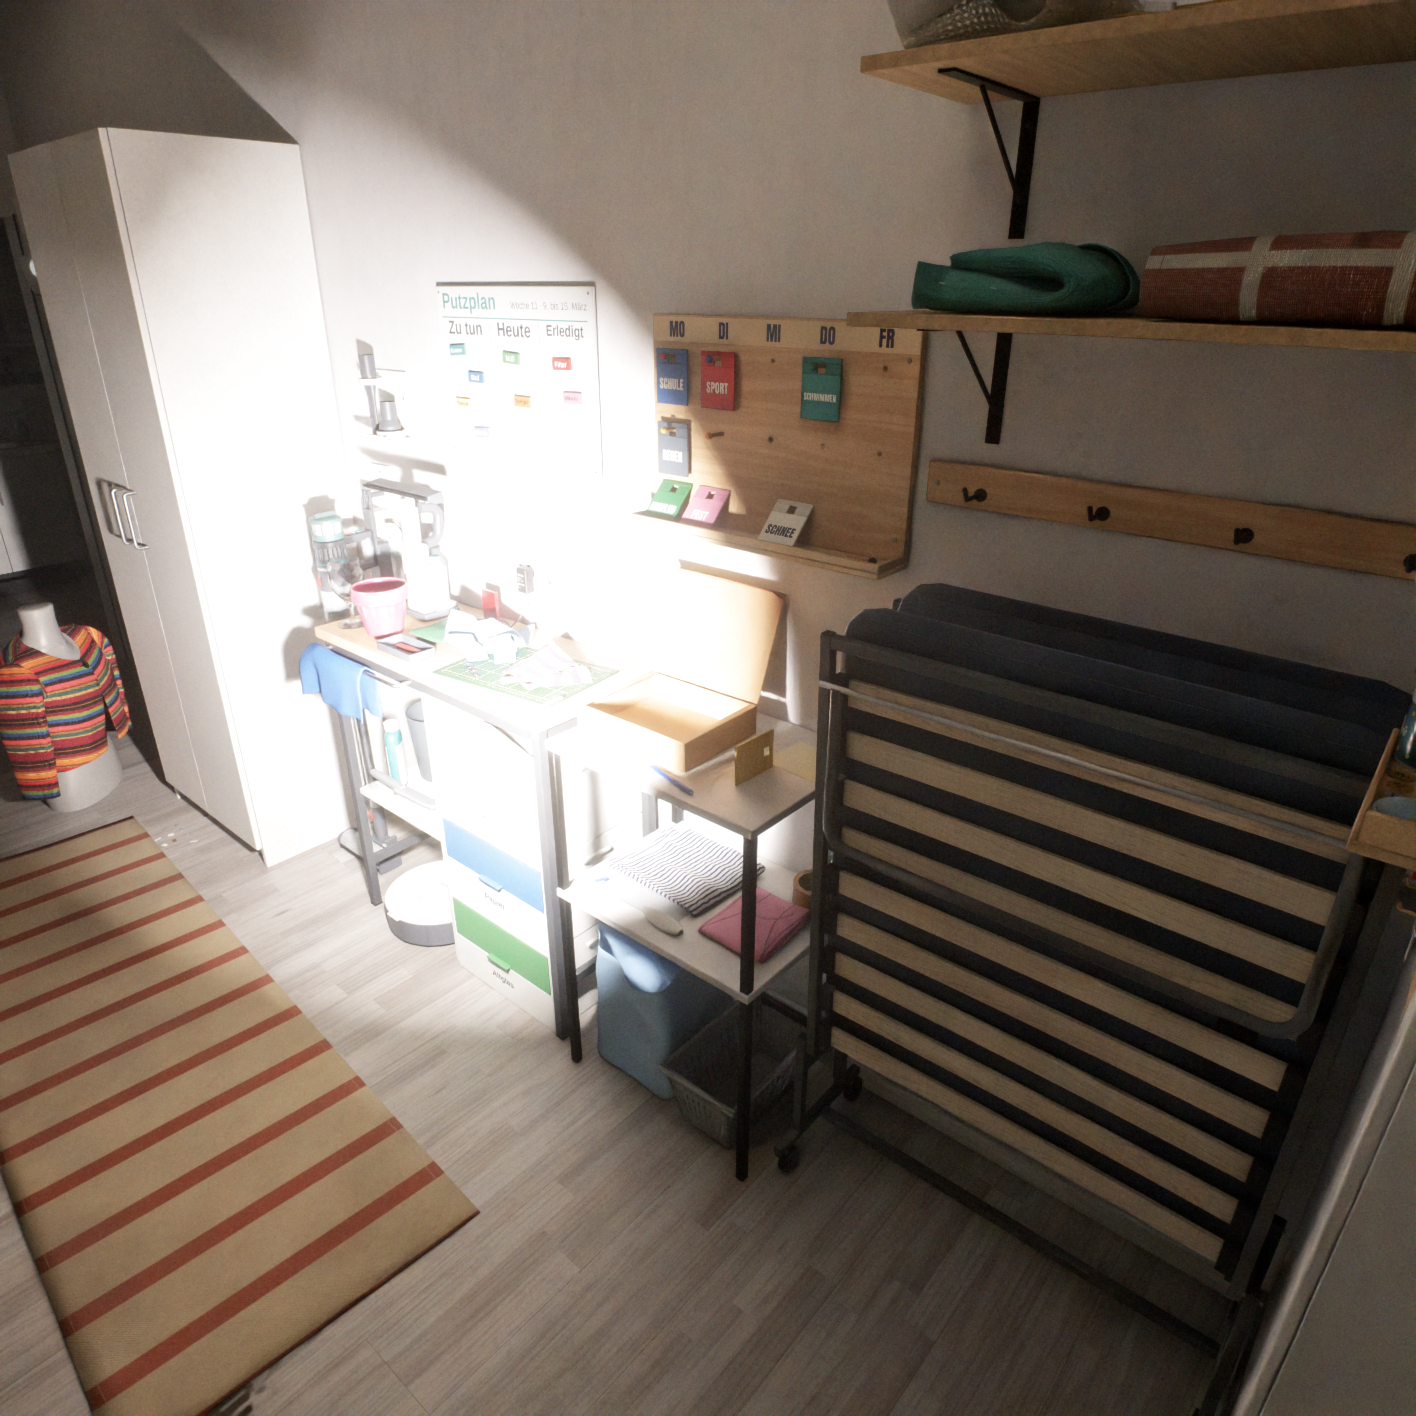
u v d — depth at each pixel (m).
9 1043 2.290
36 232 2.579
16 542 5.538
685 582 2.039
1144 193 1.271
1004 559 1.573
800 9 1.498
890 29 1.418
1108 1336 1.661
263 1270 1.766
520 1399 1.566
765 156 1.622
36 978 2.509
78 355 2.652
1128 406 1.372
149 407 2.434
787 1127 2.087
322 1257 1.793
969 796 1.425
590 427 2.089
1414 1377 0.842
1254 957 1.215
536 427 2.205
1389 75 1.069
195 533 2.560
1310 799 1.114
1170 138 1.231
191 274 2.376
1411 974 1.144
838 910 1.697
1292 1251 1.487
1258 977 1.235
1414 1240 0.804
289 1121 2.088
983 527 1.579
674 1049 2.105
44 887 2.890
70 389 2.779
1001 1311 1.705
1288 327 0.972
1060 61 1.098
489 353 2.231
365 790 2.653
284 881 2.936
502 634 2.241
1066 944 1.339
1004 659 1.315
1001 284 1.182
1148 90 1.229
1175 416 1.335
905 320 1.240
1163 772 1.213
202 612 2.633
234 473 2.595
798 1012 2.249
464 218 2.163
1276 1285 1.573
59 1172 1.956
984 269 1.199
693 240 1.774
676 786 1.737
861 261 1.569
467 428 2.376
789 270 1.662
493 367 2.238
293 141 2.503
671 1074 2.009
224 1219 1.863
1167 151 1.238
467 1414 1.543
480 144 2.056
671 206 1.782
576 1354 1.635
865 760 1.529
